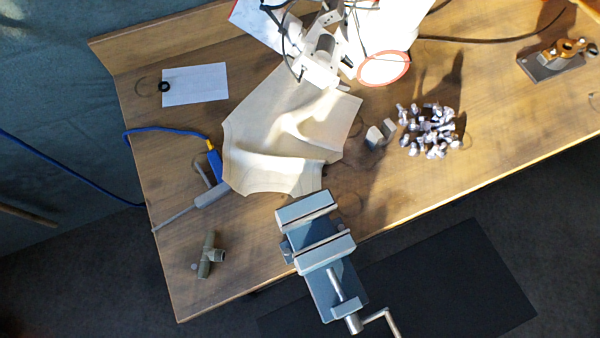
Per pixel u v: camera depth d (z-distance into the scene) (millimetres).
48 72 853
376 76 739
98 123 1082
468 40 973
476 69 931
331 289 677
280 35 657
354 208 768
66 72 875
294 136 837
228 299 690
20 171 1125
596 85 914
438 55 949
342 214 762
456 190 788
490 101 889
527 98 894
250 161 800
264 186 784
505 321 1477
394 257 1582
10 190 1188
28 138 1015
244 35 973
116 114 1081
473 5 1030
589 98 896
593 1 1042
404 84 909
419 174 803
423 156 823
